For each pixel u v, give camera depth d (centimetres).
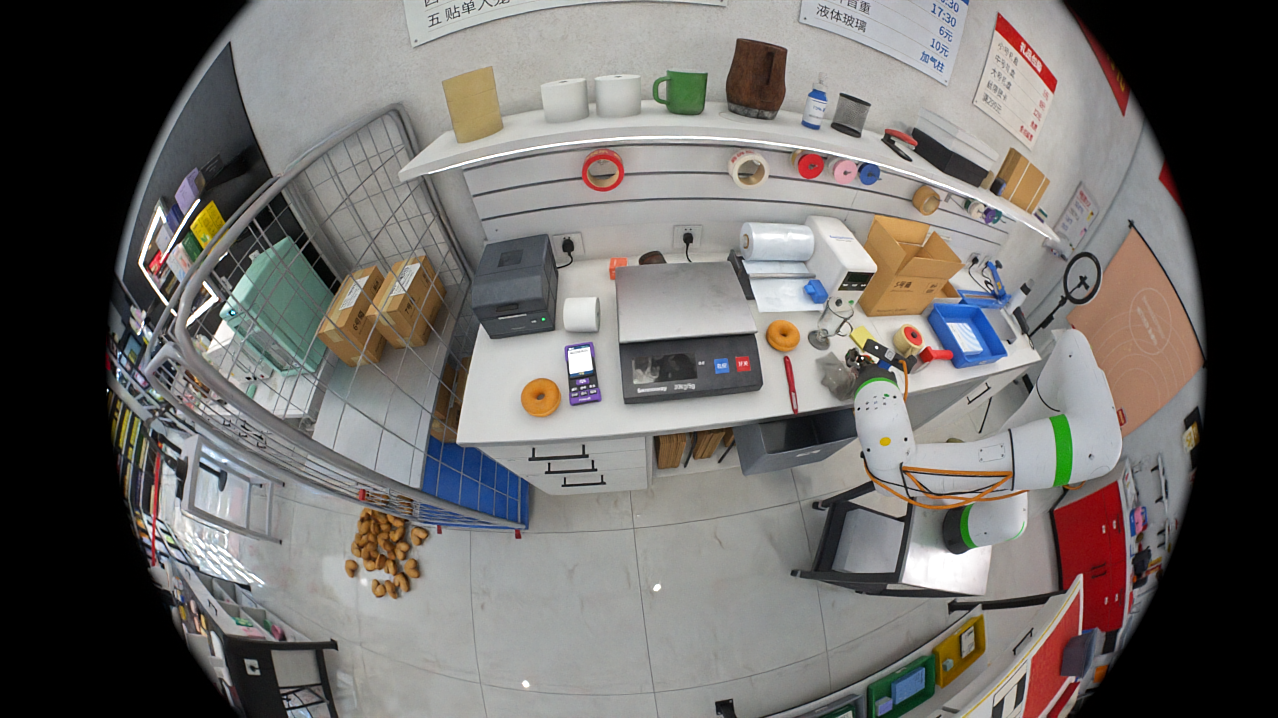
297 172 22.6
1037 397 36.2
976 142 44.0
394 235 77.8
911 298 83.8
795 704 81.4
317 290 74.6
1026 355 84.8
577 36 45.0
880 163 51.9
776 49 37.5
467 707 73.9
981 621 66.2
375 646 80.6
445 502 65.6
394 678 72.5
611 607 112.4
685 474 147.2
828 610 107.8
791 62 51.9
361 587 98.2
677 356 71.3
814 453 80.2
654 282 79.0
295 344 64.9
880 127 64.6
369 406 69.1
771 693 86.6
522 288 72.1
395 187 62.3
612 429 69.3
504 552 122.7
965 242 99.3
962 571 52.4
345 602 89.9
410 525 123.5
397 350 79.9
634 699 87.4
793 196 85.6
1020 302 89.9
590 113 52.8
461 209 77.7
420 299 77.9
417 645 88.3
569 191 78.5
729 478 146.0
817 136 50.7
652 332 70.2
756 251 84.5
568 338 82.7
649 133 47.6
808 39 45.7
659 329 70.7
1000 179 54.9
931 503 65.4
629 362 70.5
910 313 91.0
